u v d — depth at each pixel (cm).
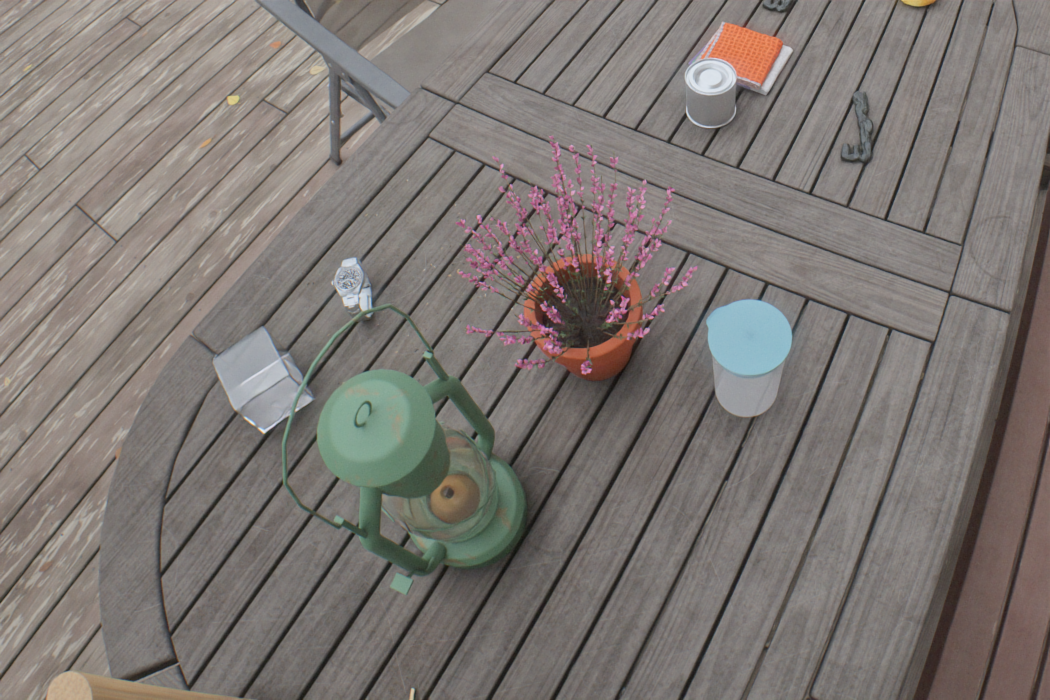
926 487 76.0
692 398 83.7
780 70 124.1
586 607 65.2
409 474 51.9
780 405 83.5
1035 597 90.0
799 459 78.6
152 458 70.0
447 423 79.1
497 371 84.6
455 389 63.7
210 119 202.9
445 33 176.9
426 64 168.8
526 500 73.1
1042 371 117.5
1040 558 94.4
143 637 54.9
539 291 79.5
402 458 50.2
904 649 62.8
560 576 68.5
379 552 53.1
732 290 94.8
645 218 102.5
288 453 73.8
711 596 66.9
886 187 107.8
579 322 80.4
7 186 175.6
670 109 117.6
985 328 91.0
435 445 54.9
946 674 82.5
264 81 215.9
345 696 55.2
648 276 95.9
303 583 63.2
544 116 115.3
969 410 82.8
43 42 221.7
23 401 131.2
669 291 74.6
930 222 103.4
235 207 181.1
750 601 66.6
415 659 59.2
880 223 103.0
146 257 166.8
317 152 197.3
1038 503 100.8
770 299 94.0
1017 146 113.7
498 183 105.7
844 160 111.1
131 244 168.3
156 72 215.3
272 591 61.9
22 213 169.8
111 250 166.0
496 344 87.3
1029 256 182.0
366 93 144.1
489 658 60.3
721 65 114.5
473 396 81.9
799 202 105.4
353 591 63.4
